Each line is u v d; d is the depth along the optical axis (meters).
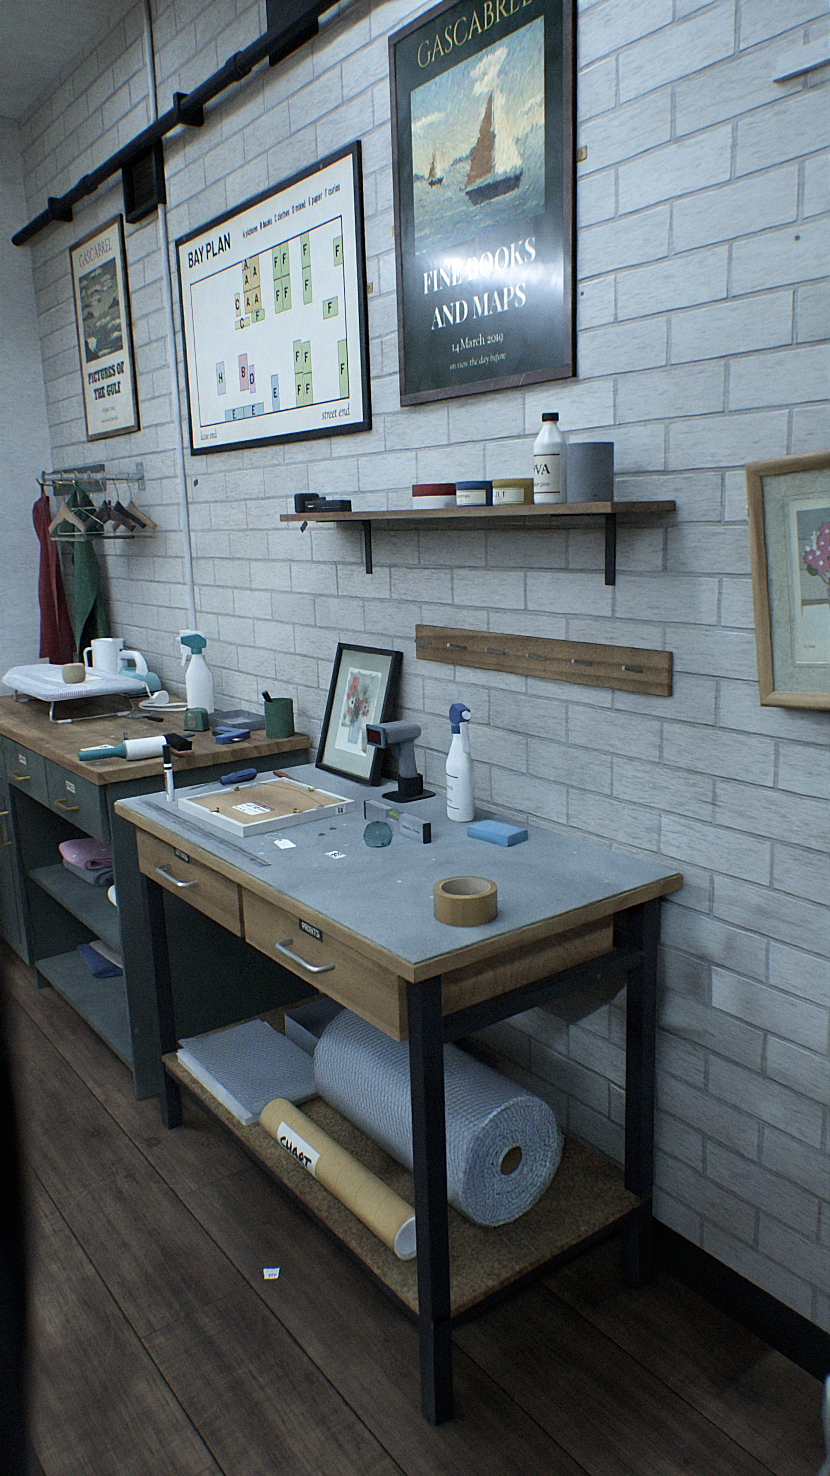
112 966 3.270
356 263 2.381
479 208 2.034
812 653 1.568
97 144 3.474
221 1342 1.921
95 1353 1.904
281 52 2.501
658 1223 2.060
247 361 2.858
